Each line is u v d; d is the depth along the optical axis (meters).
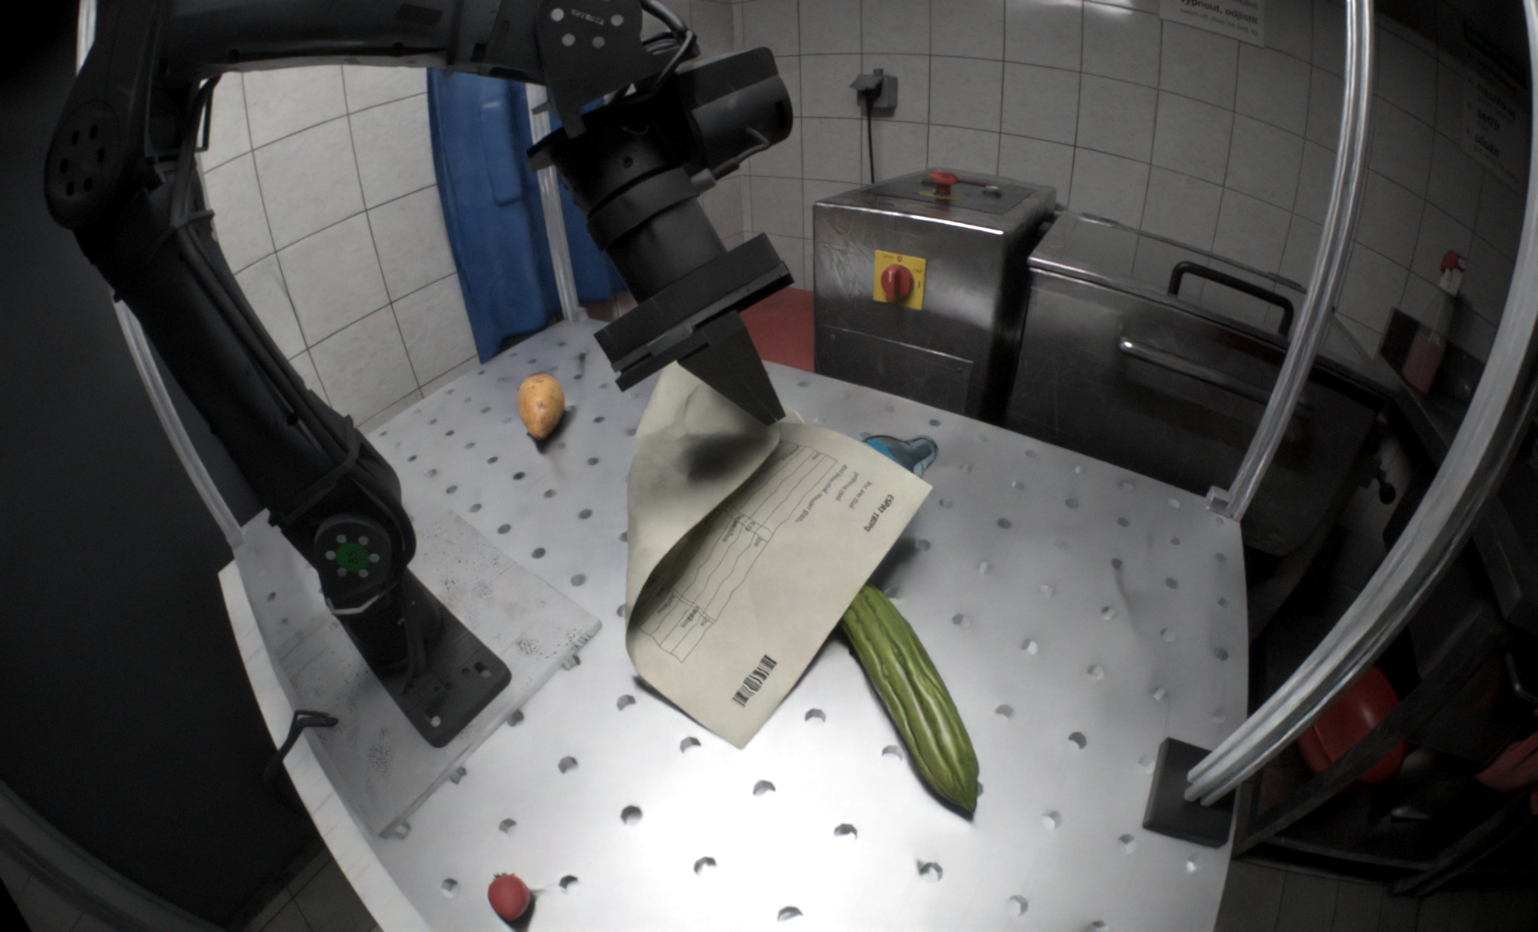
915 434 0.529
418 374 0.767
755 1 0.980
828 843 0.243
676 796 0.266
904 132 1.019
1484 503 0.073
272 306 0.512
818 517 0.349
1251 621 0.714
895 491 0.363
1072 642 0.332
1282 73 0.515
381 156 0.573
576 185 0.246
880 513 0.356
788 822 0.254
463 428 0.567
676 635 0.328
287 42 0.115
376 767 0.249
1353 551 0.834
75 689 0.268
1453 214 0.381
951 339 0.656
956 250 0.589
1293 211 0.647
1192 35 0.585
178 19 0.064
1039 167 0.913
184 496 0.493
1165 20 0.598
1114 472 0.473
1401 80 0.334
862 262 0.664
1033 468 0.482
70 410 0.277
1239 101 0.604
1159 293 0.508
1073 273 0.556
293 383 0.190
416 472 0.504
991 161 0.960
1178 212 0.799
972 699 0.307
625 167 0.238
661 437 0.387
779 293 1.285
